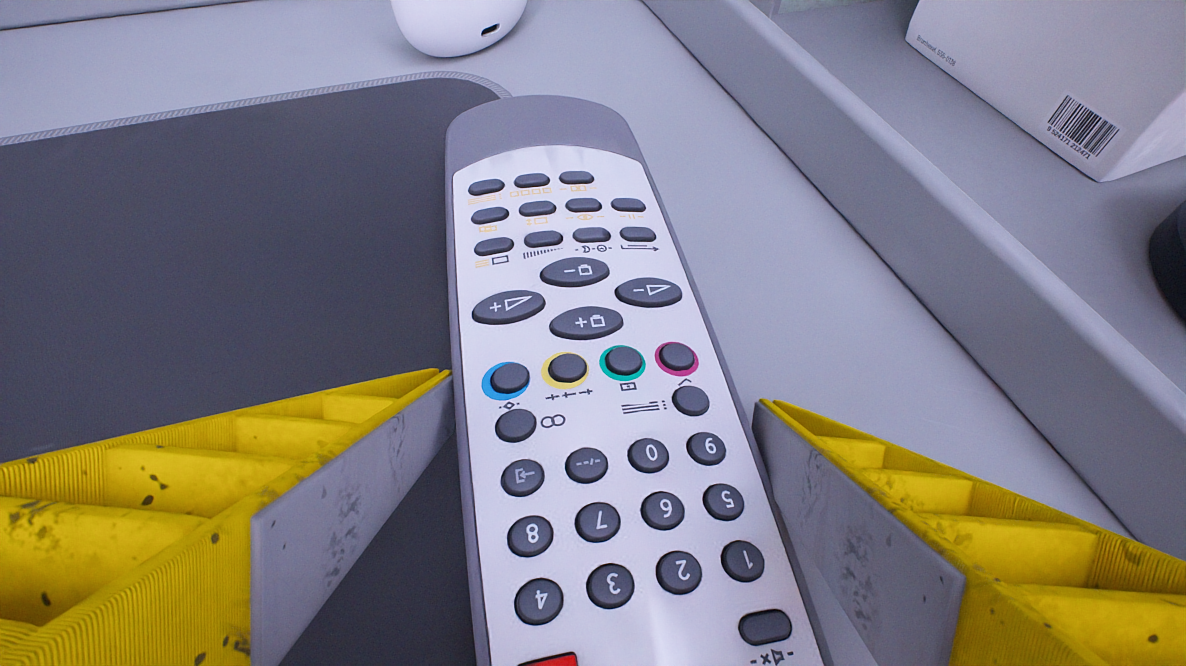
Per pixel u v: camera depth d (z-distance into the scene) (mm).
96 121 186
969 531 65
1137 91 271
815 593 119
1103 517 134
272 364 136
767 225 183
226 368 134
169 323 140
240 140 181
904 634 60
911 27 364
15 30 212
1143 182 304
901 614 61
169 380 131
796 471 96
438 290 152
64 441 121
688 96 222
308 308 146
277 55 216
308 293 148
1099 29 276
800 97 189
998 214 277
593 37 242
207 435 74
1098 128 290
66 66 202
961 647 53
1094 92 286
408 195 172
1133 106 274
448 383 115
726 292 165
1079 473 139
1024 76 312
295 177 173
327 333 142
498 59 226
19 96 190
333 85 201
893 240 171
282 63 213
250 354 137
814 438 95
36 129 181
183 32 220
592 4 259
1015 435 146
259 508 53
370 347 141
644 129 207
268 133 184
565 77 222
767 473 111
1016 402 149
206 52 213
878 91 333
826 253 178
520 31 240
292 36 224
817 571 122
